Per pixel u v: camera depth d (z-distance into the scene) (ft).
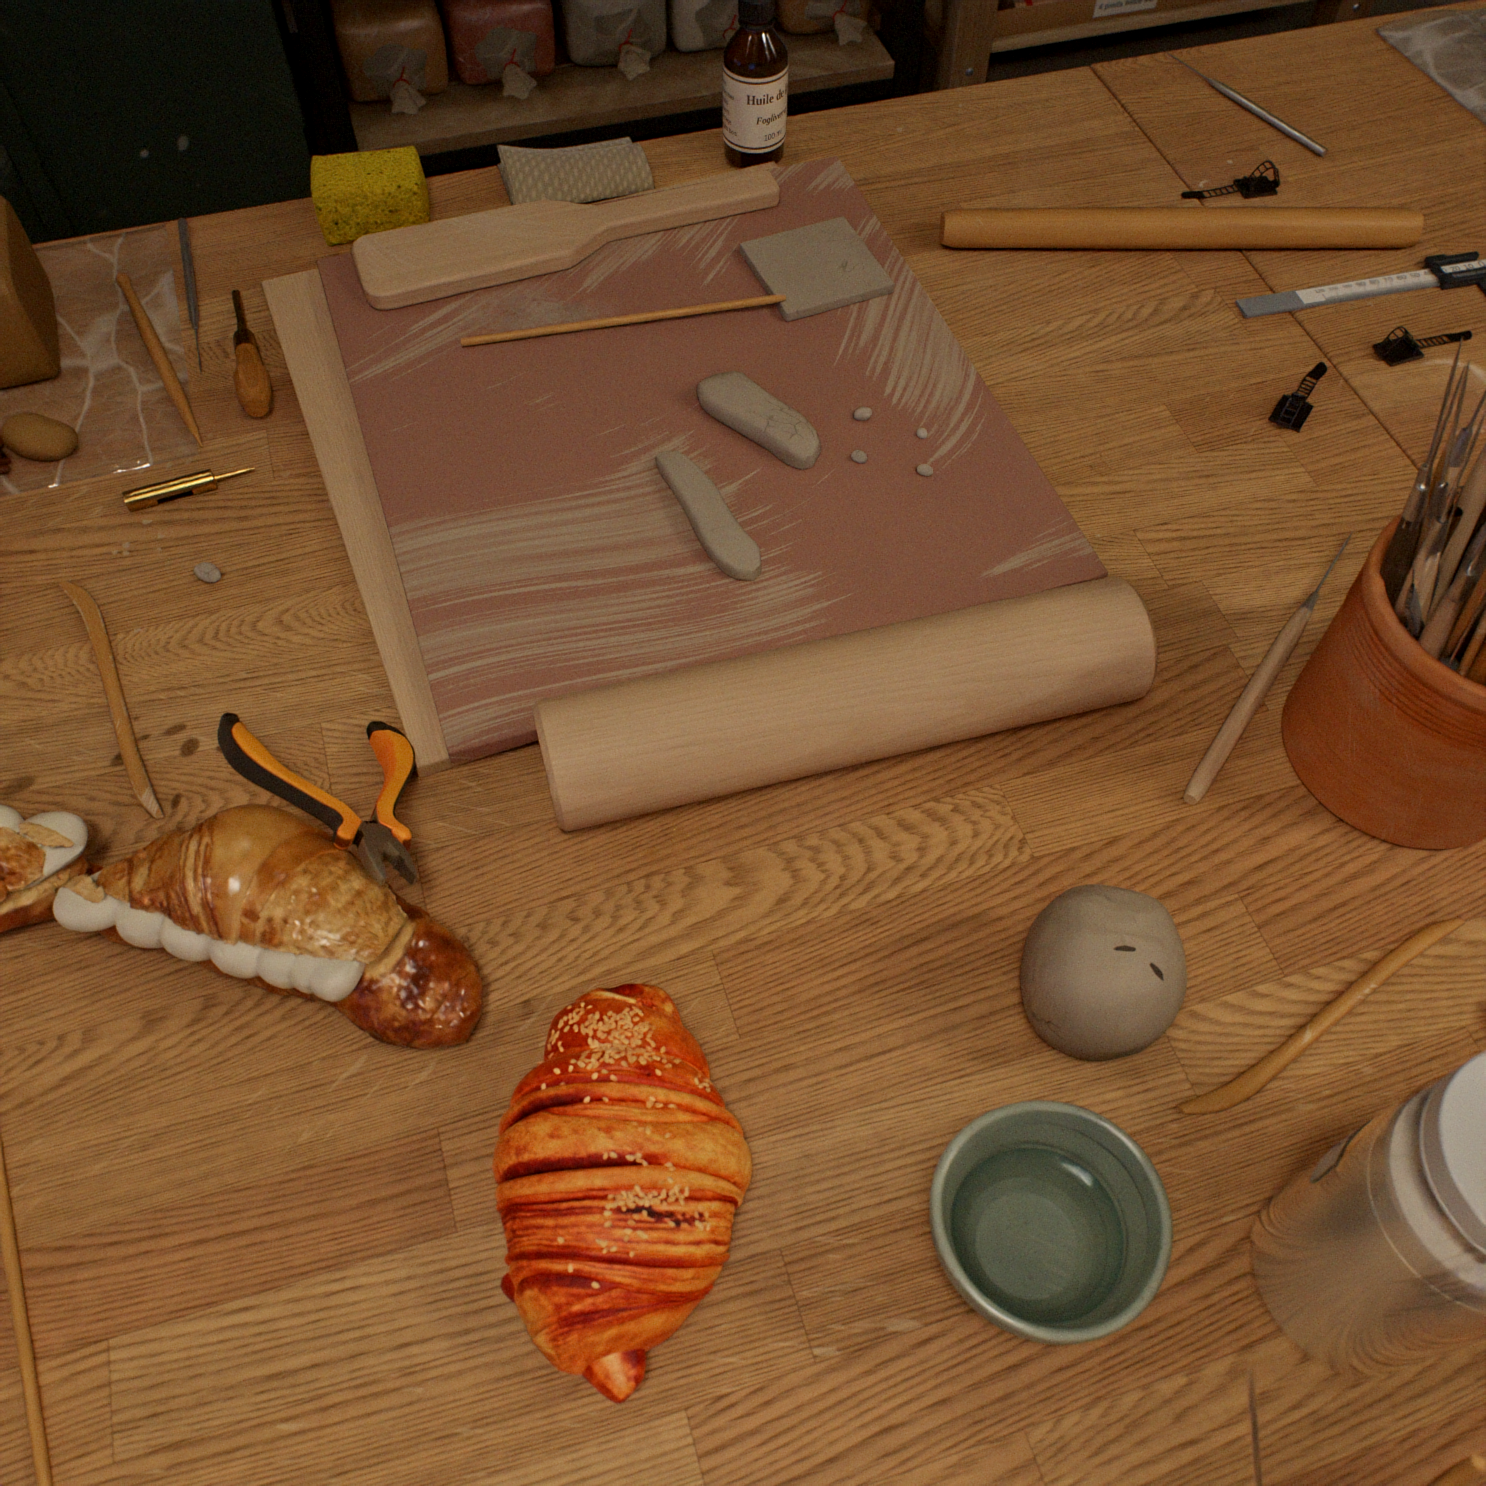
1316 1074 1.897
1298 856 2.093
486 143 7.057
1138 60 3.356
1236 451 2.590
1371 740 1.974
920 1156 1.826
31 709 2.222
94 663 2.277
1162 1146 1.837
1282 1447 1.634
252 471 2.532
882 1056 1.905
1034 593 2.155
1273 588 2.397
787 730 2.004
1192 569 2.420
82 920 1.855
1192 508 2.504
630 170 3.001
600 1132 1.638
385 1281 1.729
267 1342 1.687
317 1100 1.861
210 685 2.254
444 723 2.135
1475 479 1.909
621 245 2.817
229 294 2.818
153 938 1.844
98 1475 1.603
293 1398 1.652
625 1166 1.629
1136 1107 1.867
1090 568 2.332
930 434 2.512
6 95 5.974
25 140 6.155
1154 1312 1.718
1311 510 2.505
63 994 1.944
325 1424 1.637
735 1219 1.777
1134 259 2.915
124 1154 1.816
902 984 1.966
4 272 2.477
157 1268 1.735
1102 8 7.471
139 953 1.981
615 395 2.562
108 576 2.384
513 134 7.062
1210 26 8.376
